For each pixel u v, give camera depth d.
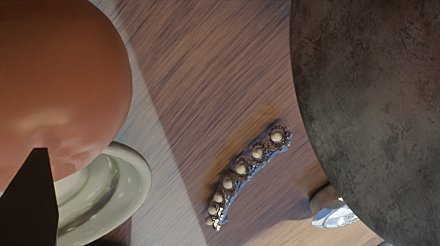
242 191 0.400
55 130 0.186
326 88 0.215
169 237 0.419
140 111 0.293
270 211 0.441
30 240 0.064
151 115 0.298
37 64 0.181
